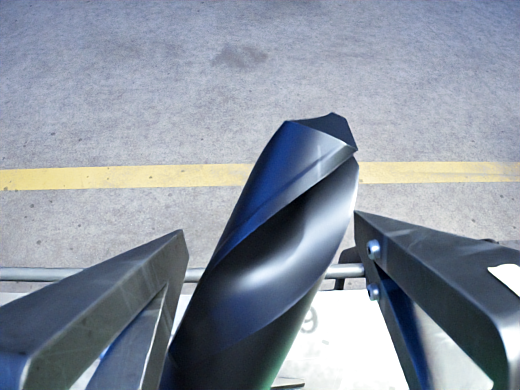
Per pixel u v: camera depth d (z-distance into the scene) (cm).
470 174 151.8
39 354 5.9
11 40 192.8
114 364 9.7
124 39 191.9
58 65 181.2
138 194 143.1
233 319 11.0
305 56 186.7
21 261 127.3
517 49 199.5
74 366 6.8
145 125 160.9
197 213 139.5
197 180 146.9
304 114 166.1
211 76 177.4
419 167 152.9
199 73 178.4
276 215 11.0
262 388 11.2
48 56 185.0
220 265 11.3
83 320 7.2
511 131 165.6
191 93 171.3
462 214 141.9
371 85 177.2
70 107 166.0
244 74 178.6
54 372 6.2
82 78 176.1
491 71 187.4
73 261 128.2
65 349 6.6
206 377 10.7
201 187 145.4
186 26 198.0
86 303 7.7
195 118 163.4
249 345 10.7
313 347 30.4
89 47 188.5
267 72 179.7
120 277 9.0
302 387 28.8
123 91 171.5
